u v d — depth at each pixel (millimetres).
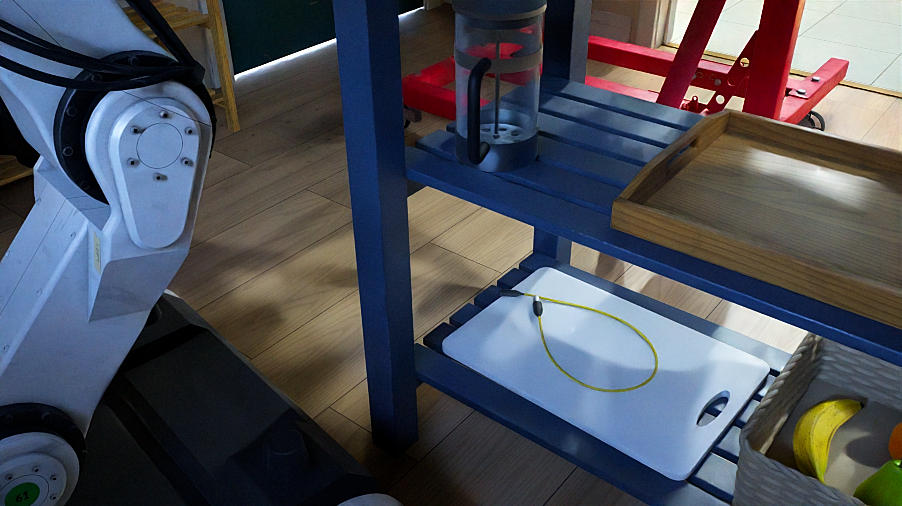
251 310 1447
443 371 1113
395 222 960
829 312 710
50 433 769
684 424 1011
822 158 937
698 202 855
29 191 1820
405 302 1034
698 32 1540
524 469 1136
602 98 1113
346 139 911
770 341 1364
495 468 1138
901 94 2235
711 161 933
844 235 798
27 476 744
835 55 2506
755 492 871
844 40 2621
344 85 873
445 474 1129
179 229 749
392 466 1142
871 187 879
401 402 1109
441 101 1914
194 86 738
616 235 818
